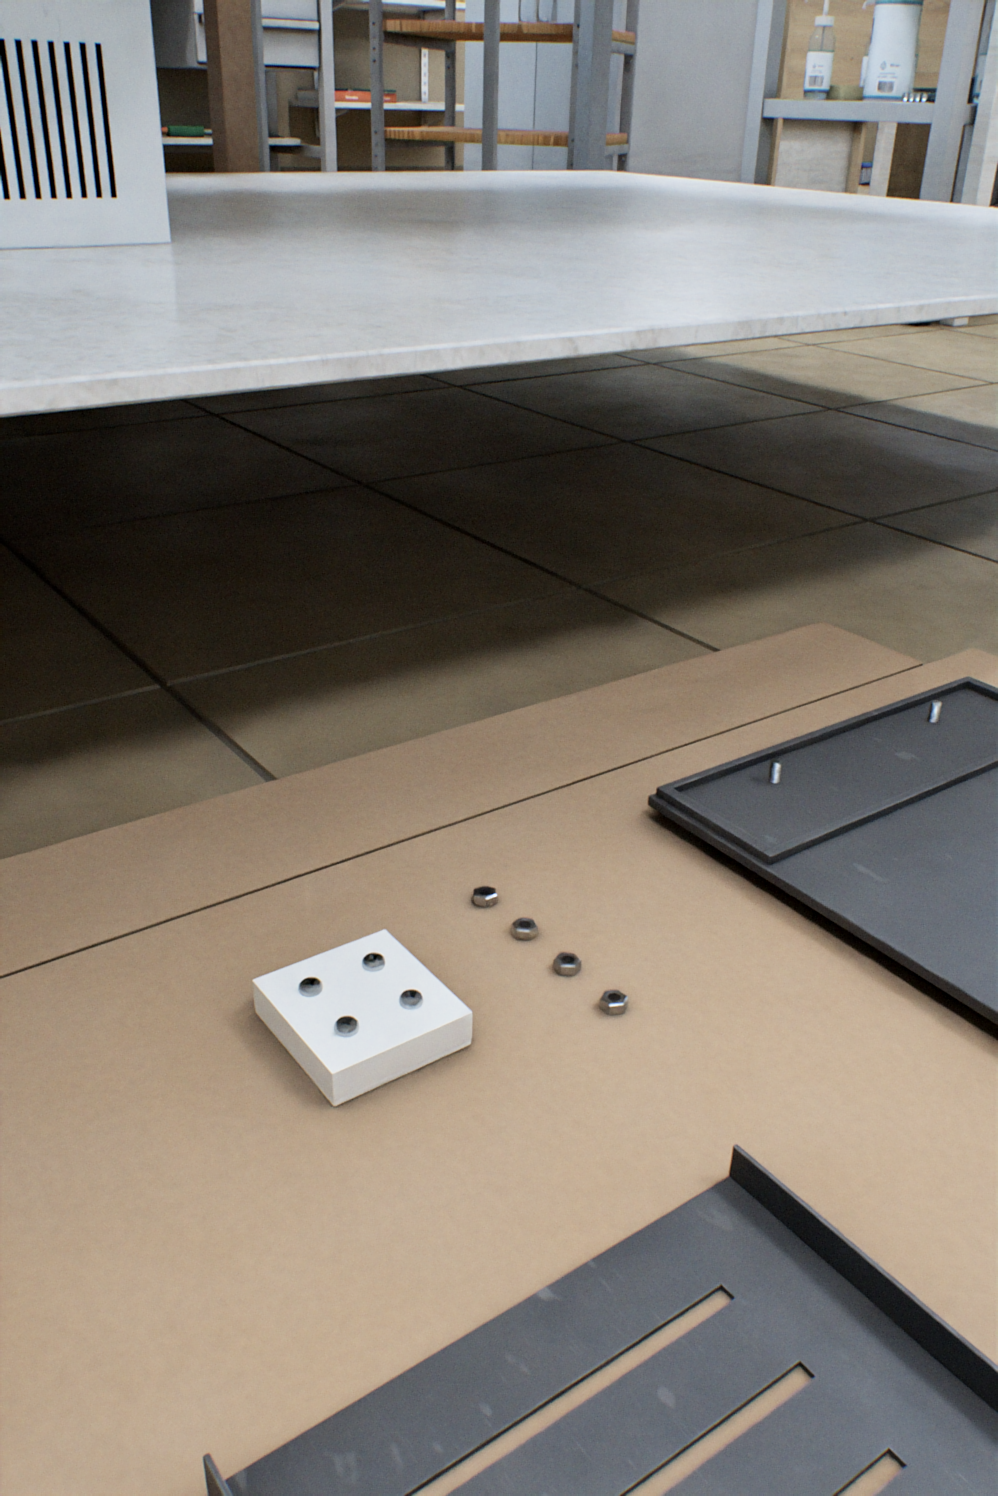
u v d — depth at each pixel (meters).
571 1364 0.360
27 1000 0.500
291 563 0.983
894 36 2.147
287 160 4.626
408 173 1.754
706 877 0.593
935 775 0.660
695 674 0.803
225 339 0.551
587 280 0.766
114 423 1.375
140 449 1.279
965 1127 0.452
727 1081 0.469
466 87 3.700
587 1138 0.442
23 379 0.465
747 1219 0.409
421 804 0.647
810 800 0.633
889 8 2.133
